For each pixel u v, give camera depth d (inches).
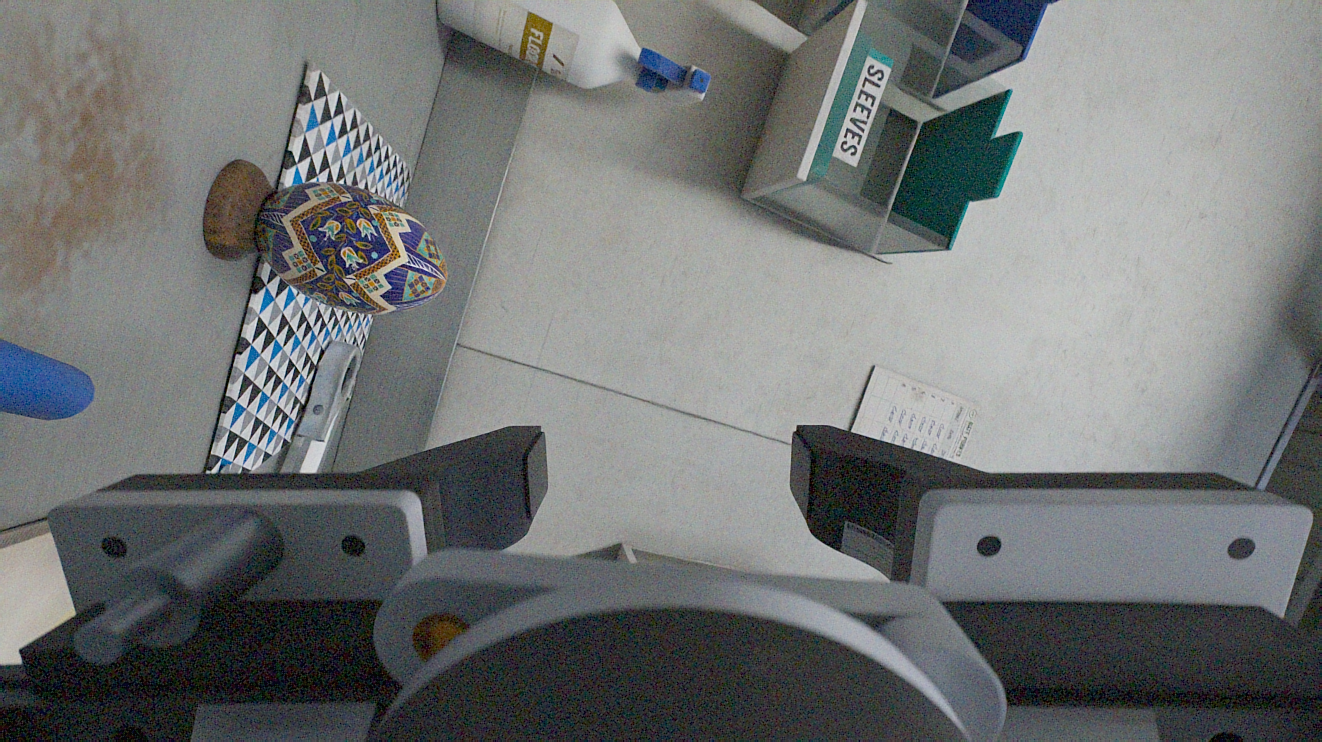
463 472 4.43
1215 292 37.14
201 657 2.47
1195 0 32.26
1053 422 35.82
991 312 32.93
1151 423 38.05
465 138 23.58
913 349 32.03
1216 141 34.67
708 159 26.98
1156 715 2.38
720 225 27.76
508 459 4.71
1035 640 2.44
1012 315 33.37
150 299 8.60
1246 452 40.95
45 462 7.55
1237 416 39.99
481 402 26.48
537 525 28.35
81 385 6.66
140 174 7.62
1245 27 33.50
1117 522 2.59
